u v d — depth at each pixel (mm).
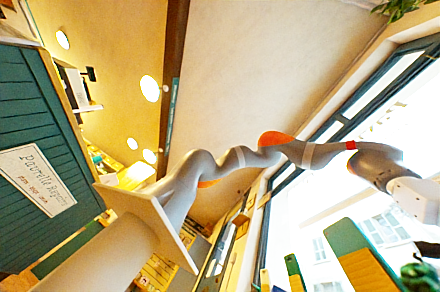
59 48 2932
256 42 1399
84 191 1428
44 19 2695
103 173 3689
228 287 987
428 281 152
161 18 1701
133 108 2794
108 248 296
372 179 406
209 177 647
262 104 1660
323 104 1287
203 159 608
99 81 2865
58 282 243
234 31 1437
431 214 282
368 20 1038
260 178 1921
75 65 2970
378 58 971
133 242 323
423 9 724
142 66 2185
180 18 1487
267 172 1846
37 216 1151
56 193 1179
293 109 1540
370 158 433
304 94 1430
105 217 3241
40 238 1279
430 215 283
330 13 1101
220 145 2251
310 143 580
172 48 1651
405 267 171
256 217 1348
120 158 4258
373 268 315
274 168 1769
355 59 1132
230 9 1366
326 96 1318
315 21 1157
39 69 745
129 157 3947
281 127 1690
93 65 2704
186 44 1718
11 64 667
